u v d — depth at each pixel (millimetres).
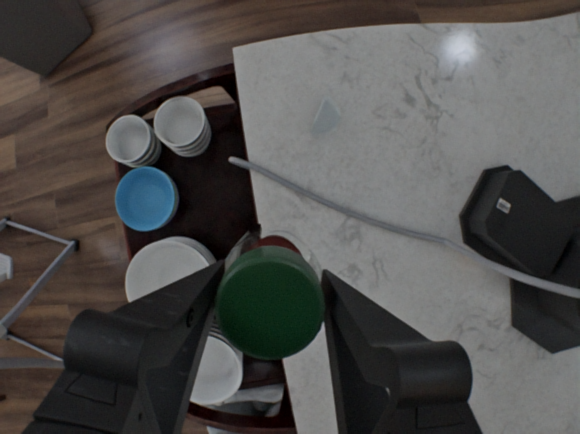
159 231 693
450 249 362
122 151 608
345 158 368
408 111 358
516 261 313
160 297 95
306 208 374
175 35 1303
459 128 354
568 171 341
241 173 712
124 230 683
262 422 550
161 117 558
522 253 302
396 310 371
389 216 367
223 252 710
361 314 99
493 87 346
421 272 366
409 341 84
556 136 340
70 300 1416
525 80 340
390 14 1219
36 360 1163
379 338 86
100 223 1376
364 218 363
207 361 606
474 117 351
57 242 1406
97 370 60
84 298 1406
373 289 372
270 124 373
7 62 1395
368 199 368
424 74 354
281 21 1261
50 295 1429
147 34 1314
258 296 110
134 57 1325
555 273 306
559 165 342
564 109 337
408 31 352
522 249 302
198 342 107
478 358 364
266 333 111
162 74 1317
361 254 371
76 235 1392
